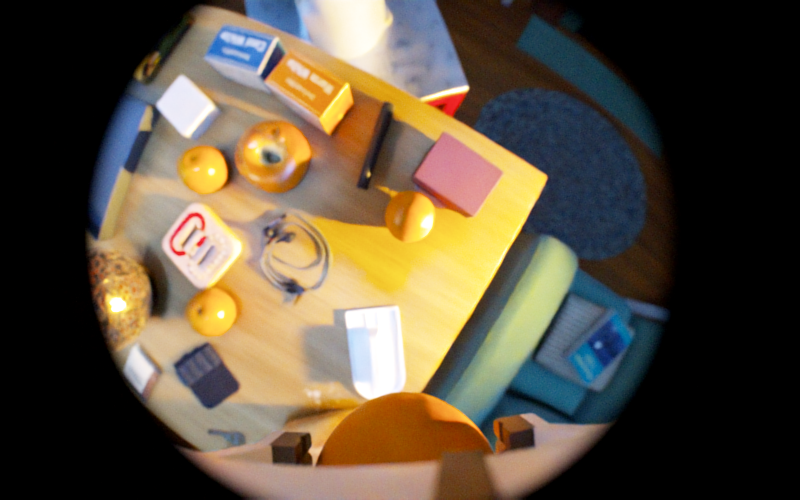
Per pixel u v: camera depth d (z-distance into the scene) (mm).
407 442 73
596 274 1123
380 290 394
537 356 683
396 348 394
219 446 405
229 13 388
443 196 349
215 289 370
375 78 388
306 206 393
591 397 710
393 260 393
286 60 328
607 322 625
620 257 1119
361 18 401
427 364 396
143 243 399
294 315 397
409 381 397
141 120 359
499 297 570
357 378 396
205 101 364
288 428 354
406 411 84
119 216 399
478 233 391
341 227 393
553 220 1117
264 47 328
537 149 1111
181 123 366
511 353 534
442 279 393
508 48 1107
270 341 399
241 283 397
